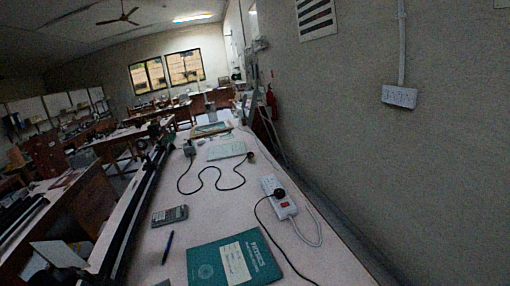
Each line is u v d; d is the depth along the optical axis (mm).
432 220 512
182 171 869
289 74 1690
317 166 1578
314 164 1629
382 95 690
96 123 3776
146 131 2189
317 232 438
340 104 1075
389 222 783
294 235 443
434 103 474
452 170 428
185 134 1472
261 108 2440
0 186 864
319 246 392
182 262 377
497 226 236
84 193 890
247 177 761
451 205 427
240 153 971
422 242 553
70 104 3151
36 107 2014
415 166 606
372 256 905
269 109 2265
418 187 594
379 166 838
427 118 517
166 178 813
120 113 5423
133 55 4910
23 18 1094
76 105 3400
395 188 735
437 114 470
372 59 723
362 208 1023
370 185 928
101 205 1029
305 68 1374
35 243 141
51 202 582
